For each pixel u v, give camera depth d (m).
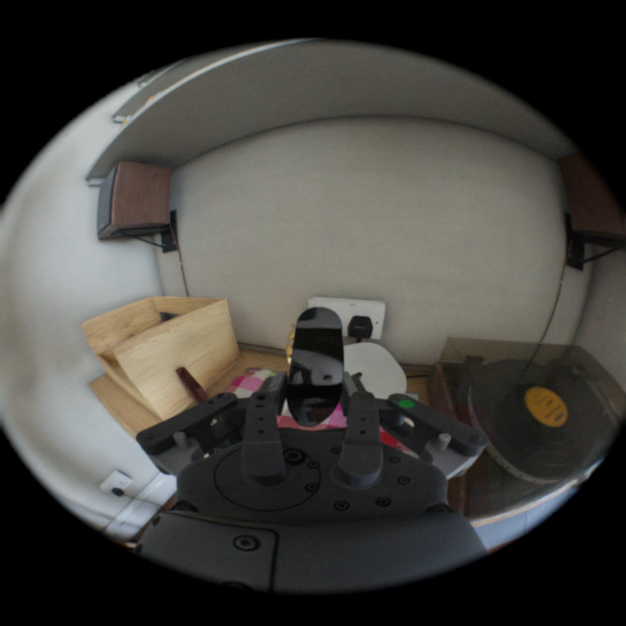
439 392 0.265
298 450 0.053
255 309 0.480
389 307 0.378
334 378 0.118
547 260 0.206
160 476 0.425
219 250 0.435
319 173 0.292
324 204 0.322
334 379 0.118
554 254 0.190
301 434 0.064
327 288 0.400
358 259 0.354
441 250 0.296
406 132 0.192
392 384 0.346
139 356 0.225
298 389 0.114
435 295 0.337
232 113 0.159
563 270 0.187
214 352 0.394
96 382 0.317
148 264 0.503
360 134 0.222
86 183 0.170
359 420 0.065
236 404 0.089
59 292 0.225
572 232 0.131
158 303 0.505
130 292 0.458
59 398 0.190
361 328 0.355
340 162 0.269
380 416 0.088
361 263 0.356
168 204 0.360
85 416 0.257
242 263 0.432
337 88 0.100
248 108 0.151
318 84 0.089
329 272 0.383
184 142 0.224
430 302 0.346
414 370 0.423
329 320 0.148
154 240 0.491
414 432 0.069
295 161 0.288
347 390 0.105
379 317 0.358
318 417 0.116
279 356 0.512
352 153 0.252
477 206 0.230
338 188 0.299
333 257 0.367
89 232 0.267
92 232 0.277
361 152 0.247
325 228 0.345
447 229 0.274
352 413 0.071
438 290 0.331
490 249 0.258
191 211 0.405
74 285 0.269
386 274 0.351
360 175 0.274
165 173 0.299
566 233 0.146
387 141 0.218
